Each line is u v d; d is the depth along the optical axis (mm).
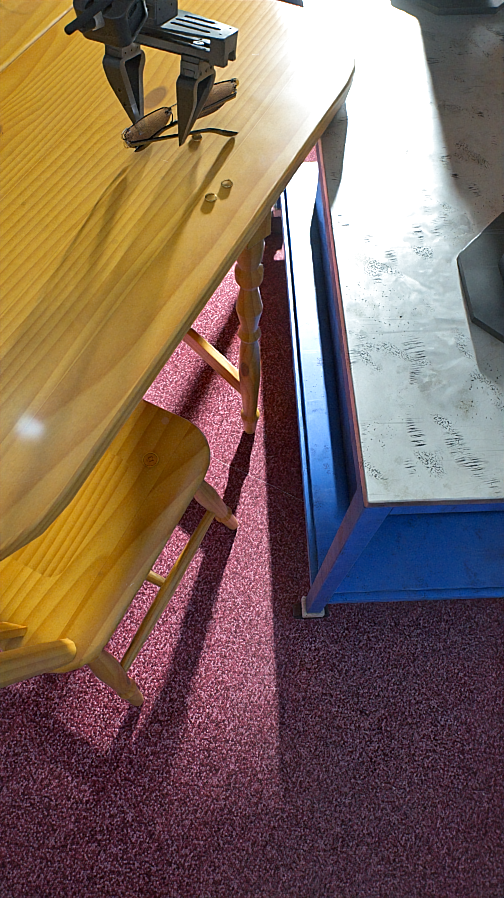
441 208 655
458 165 685
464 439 527
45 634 708
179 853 980
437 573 964
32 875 967
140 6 468
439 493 505
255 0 776
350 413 573
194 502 1254
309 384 1125
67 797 1015
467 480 510
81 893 956
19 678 547
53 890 958
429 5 817
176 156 643
